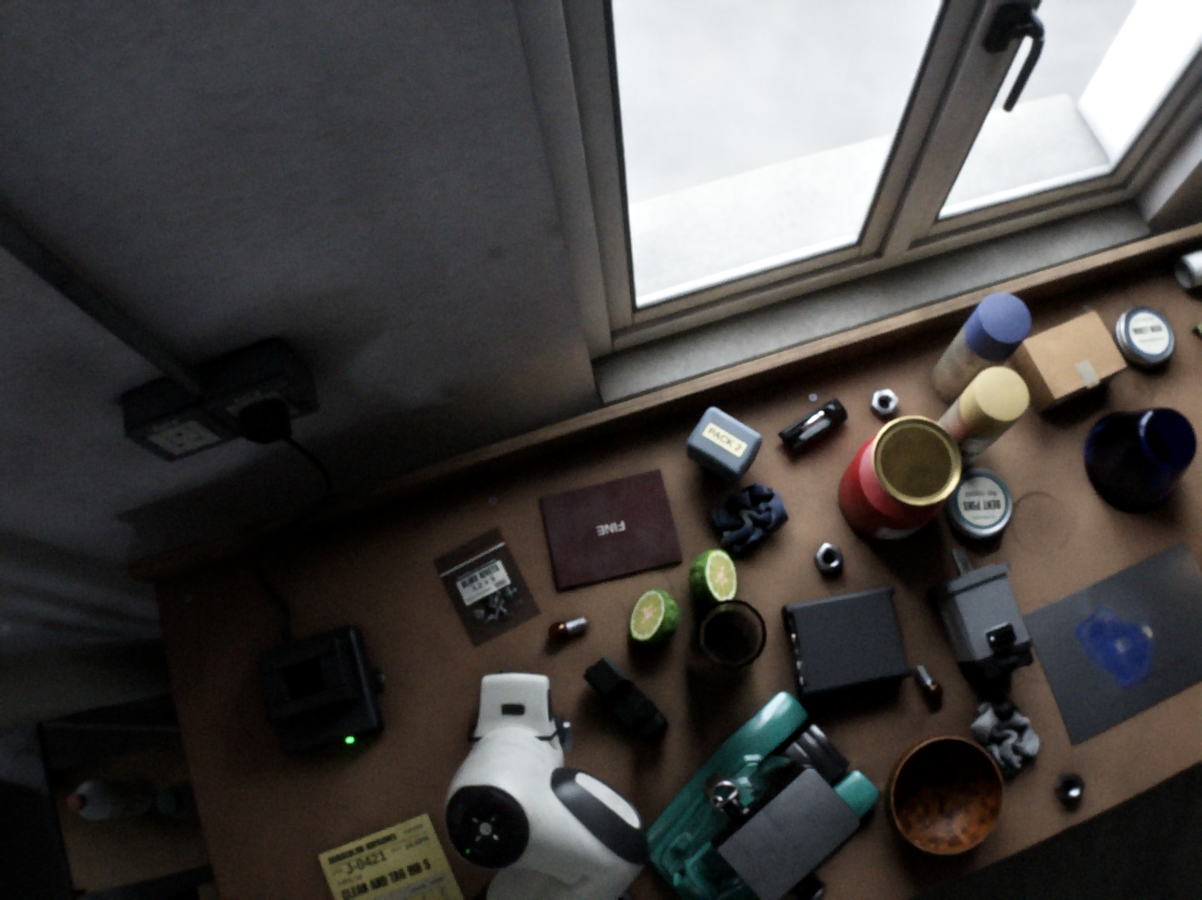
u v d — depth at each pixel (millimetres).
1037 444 1073
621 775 970
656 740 981
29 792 970
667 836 925
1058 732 962
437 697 1004
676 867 867
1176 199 1209
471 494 1080
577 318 987
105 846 1627
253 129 557
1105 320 1123
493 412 1159
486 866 645
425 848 947
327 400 969
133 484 991
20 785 973
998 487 1029
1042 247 1250
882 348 1113
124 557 1198
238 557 1064
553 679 1007
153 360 709
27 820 959
